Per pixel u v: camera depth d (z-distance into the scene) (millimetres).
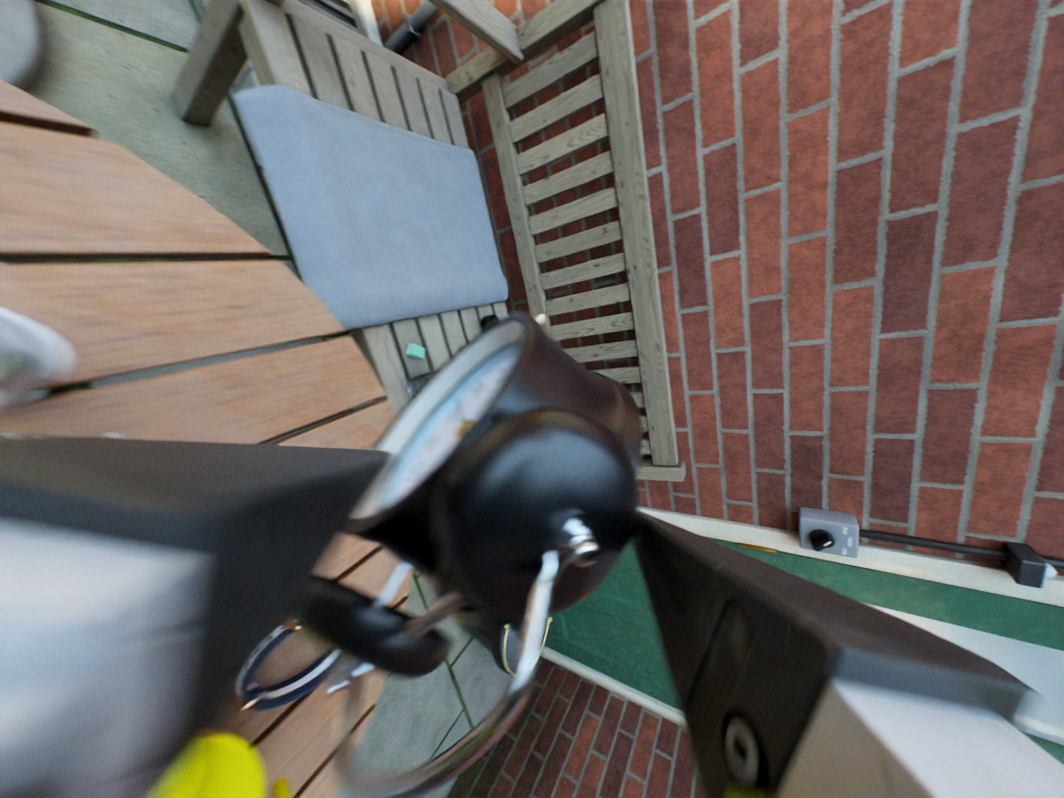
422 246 789
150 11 749
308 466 55
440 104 849
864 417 765
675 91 746
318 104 612
